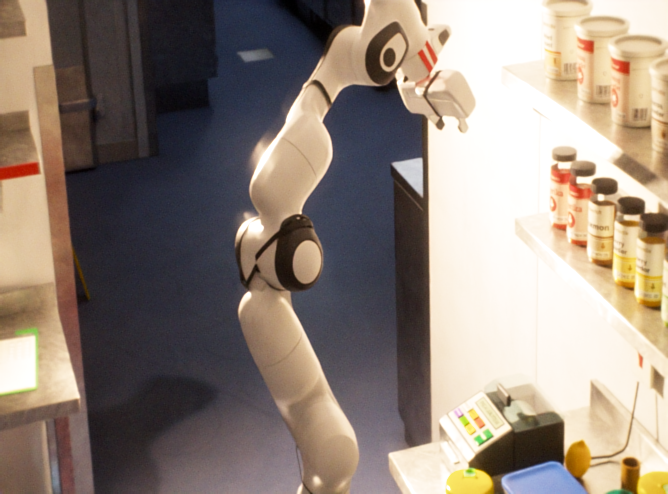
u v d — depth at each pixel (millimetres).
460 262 4242
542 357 3720
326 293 6290
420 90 2783
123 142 7908
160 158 7947
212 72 8698
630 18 3040
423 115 4402
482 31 3857
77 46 7592
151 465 5088
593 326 3396
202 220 7110
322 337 5912
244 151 7992
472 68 3960
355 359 5727
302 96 2685
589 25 2787
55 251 4001
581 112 2735
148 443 5223
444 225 4342
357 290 6303
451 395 4470
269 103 8750
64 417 3582
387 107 8579
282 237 2505
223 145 8097
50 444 4081
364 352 5778
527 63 3037
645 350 2625
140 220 7146
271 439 5206
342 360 5725
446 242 4342
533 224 3118
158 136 8283
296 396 2599
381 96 8776
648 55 2587
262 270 2548
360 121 8369
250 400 5469
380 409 5364
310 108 2650
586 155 3321
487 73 3856
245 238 2600
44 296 3998
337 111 8554
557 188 3054
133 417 5396
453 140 4176
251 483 4952
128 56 7784
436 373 4589
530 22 3542
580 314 3458
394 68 2658
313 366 2609
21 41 3803
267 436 5226
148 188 7540
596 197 2924
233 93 8962
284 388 2589
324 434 2592
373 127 8263
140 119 7899
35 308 3999
